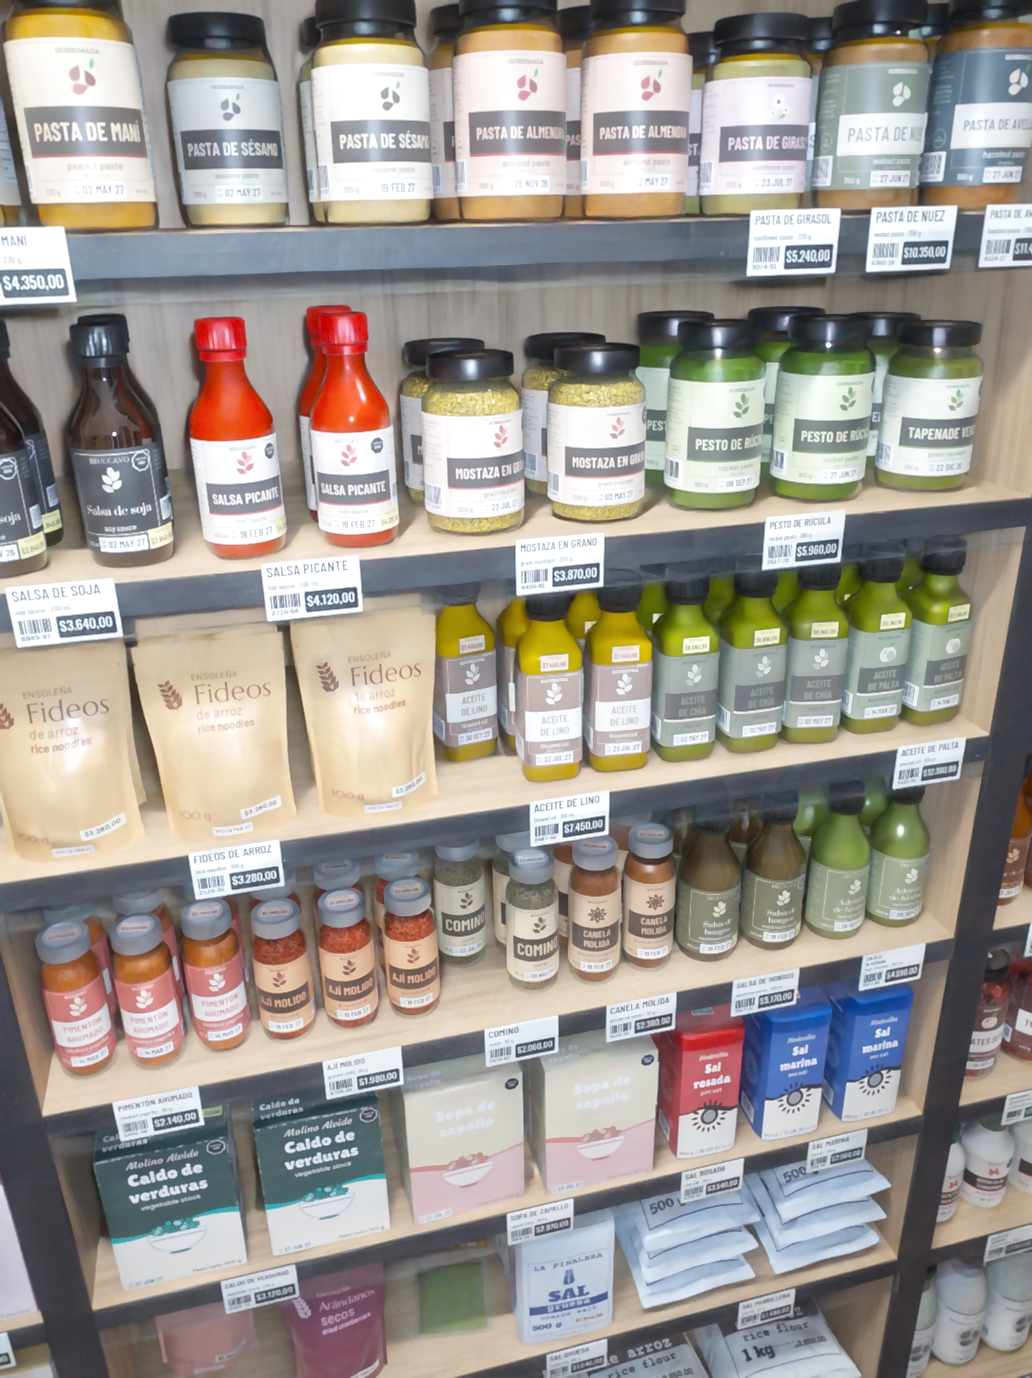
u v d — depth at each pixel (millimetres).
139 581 684
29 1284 896
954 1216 1217
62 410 944
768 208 721
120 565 705
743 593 849
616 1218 1188
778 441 825
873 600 879
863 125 720
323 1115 906
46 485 742
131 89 620
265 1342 1097
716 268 1041
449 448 733
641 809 850
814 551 794
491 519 754
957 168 755
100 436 670
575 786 848
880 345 887
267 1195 924
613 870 915
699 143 768
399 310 983
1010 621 873
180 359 952
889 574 869
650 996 933
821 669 876
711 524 779
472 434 726
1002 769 928
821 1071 1038
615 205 705
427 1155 951
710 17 954
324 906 861
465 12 679
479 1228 986
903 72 706
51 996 819
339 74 634
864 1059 1046
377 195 658
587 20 725
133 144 627
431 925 888
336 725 782
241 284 941
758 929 978
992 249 738
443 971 969
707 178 728
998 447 863
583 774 866
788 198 723
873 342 906
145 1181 885
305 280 953
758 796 1007
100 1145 881
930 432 821
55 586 667
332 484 722
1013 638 876
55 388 936
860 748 897
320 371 758
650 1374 1238
